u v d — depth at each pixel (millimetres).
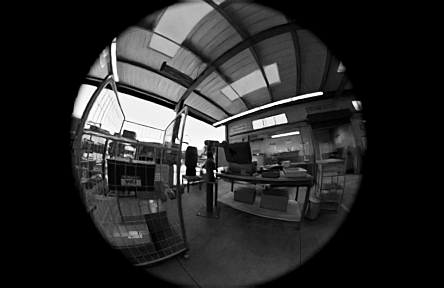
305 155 2072
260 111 3715
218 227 818
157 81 2048
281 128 2978
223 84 2645
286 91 2314
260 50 1085
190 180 2273
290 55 840
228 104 3903
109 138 167
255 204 1205
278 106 3024
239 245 454
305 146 2116
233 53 1140
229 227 812
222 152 2011
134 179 330
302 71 1114
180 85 2407
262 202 1072
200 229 749
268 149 3316
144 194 1159
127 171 302
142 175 382
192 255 296
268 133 3398
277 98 2896
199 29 621
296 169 917
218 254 342
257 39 656
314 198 522
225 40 968
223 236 630
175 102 3559
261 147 3577
